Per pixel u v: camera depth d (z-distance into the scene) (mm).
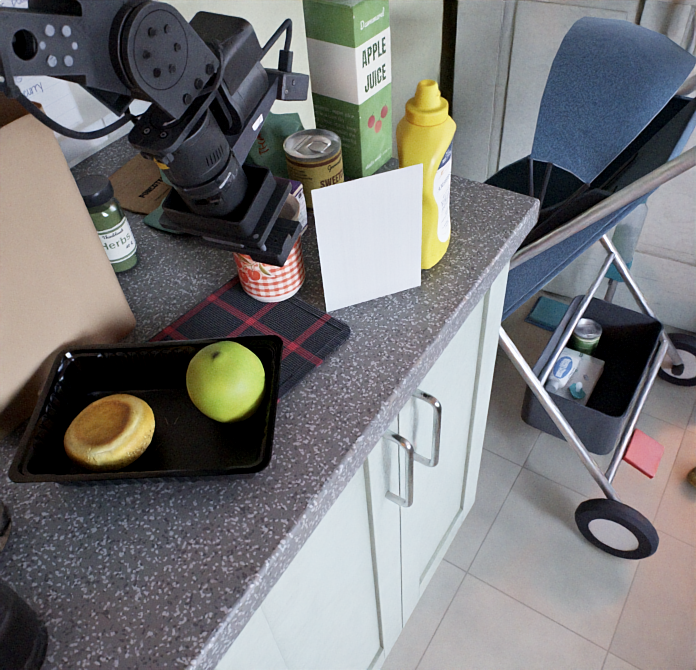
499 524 1456
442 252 702
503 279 870
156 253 745
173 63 425
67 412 561
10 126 475
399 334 634
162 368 585
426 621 1317
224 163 509
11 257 513
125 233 697
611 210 950
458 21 1545
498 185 1496
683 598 1321
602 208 955
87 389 590
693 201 1574
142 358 578
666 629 1281
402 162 612
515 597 1341
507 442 1607
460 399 942
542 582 1359
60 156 517
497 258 711
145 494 524
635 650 1258
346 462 539
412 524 933
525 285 1167
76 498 525
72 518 512
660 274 1746
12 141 480
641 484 1507
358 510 721
